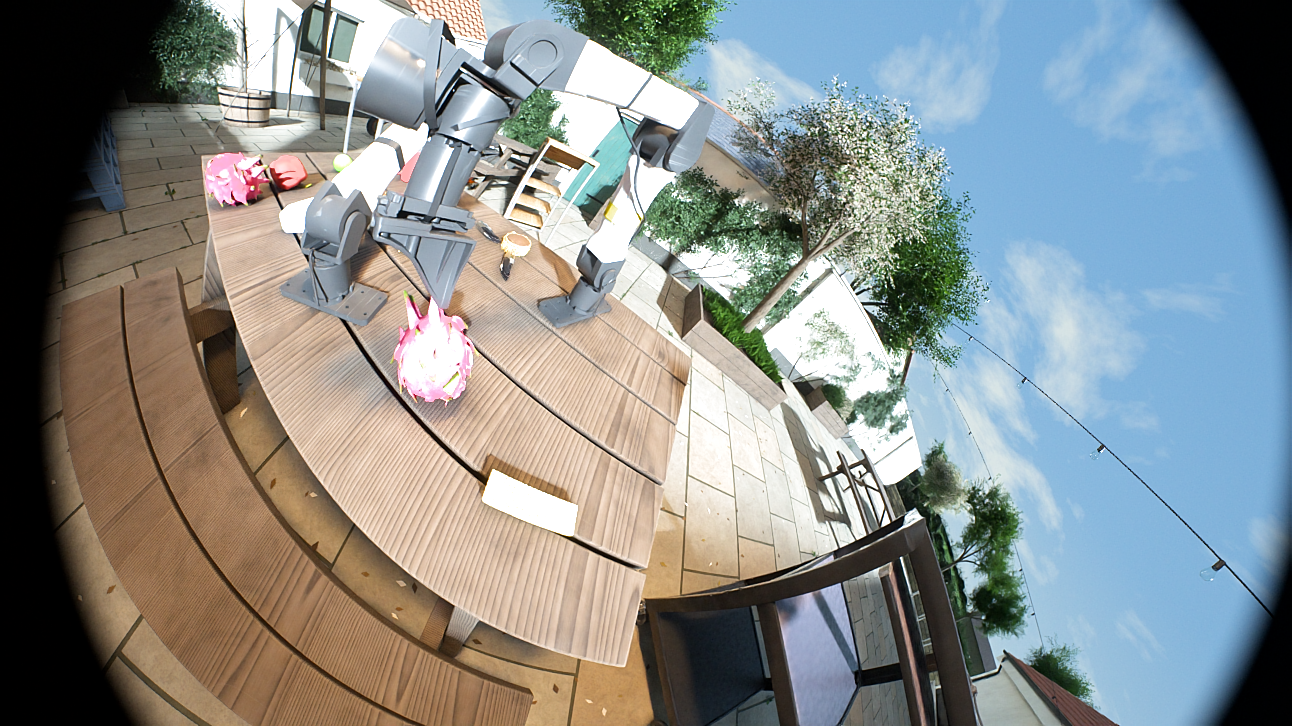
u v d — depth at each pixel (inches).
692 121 7.75
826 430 213.91
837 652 16.27
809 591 15.31
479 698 4.66
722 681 21.86
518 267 18.17
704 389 93.98
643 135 9.35
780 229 135.24
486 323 13.00
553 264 22.23
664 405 20.69
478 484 8.22
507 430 10.74
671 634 25.39
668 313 116.65
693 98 6.57
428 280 5.52
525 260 19.58
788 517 79.65
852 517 133.22
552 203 118.20
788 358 202.38
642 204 13.35
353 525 10.39
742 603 19.28
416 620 10.29
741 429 94.72
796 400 188.86
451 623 6.83
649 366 22.66
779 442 113.30
